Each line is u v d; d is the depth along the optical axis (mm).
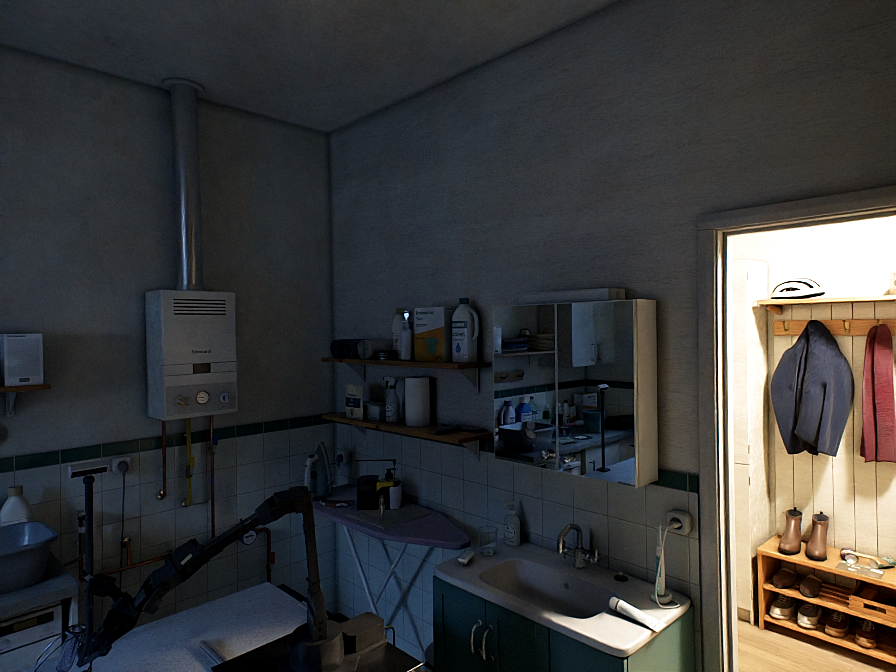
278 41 2352
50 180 2508
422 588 2928
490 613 1991
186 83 2712
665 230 1996
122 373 2693
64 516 2539
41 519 2484
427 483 2885
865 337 3291
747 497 3440
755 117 1791
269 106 3025
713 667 1909
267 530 3118
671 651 1836
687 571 1964
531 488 2422
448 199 2745
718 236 1879
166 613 2827
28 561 2017
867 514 3309
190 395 2676
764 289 3605
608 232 2149
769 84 1763
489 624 1995
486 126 2565
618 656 1647
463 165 2670
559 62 2288
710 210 1889
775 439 3622
